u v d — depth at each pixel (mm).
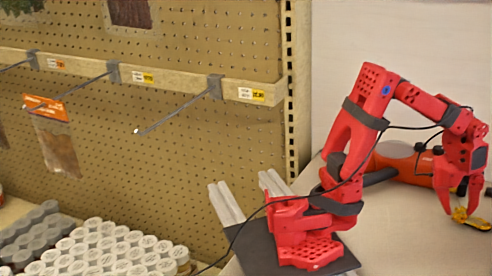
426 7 748
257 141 970
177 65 981
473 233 711
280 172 979
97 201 1377
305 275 612
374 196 809
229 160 1036
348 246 706
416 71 803
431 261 668
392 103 850
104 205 1369
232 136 998
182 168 1126
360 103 589
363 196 811
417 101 561
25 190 1559
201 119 1019
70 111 1245
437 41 764
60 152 875
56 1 1069
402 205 782
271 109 914
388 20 786
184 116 1040
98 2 1007
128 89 1088
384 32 799
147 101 1076
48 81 1230
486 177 829
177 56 969
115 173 1269
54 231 1234
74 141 1291
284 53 828
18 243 1202
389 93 555
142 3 622
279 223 618
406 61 803
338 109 909
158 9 937
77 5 1042
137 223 1330
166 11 929
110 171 1276
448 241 700
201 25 904
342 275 623
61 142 865
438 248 689
